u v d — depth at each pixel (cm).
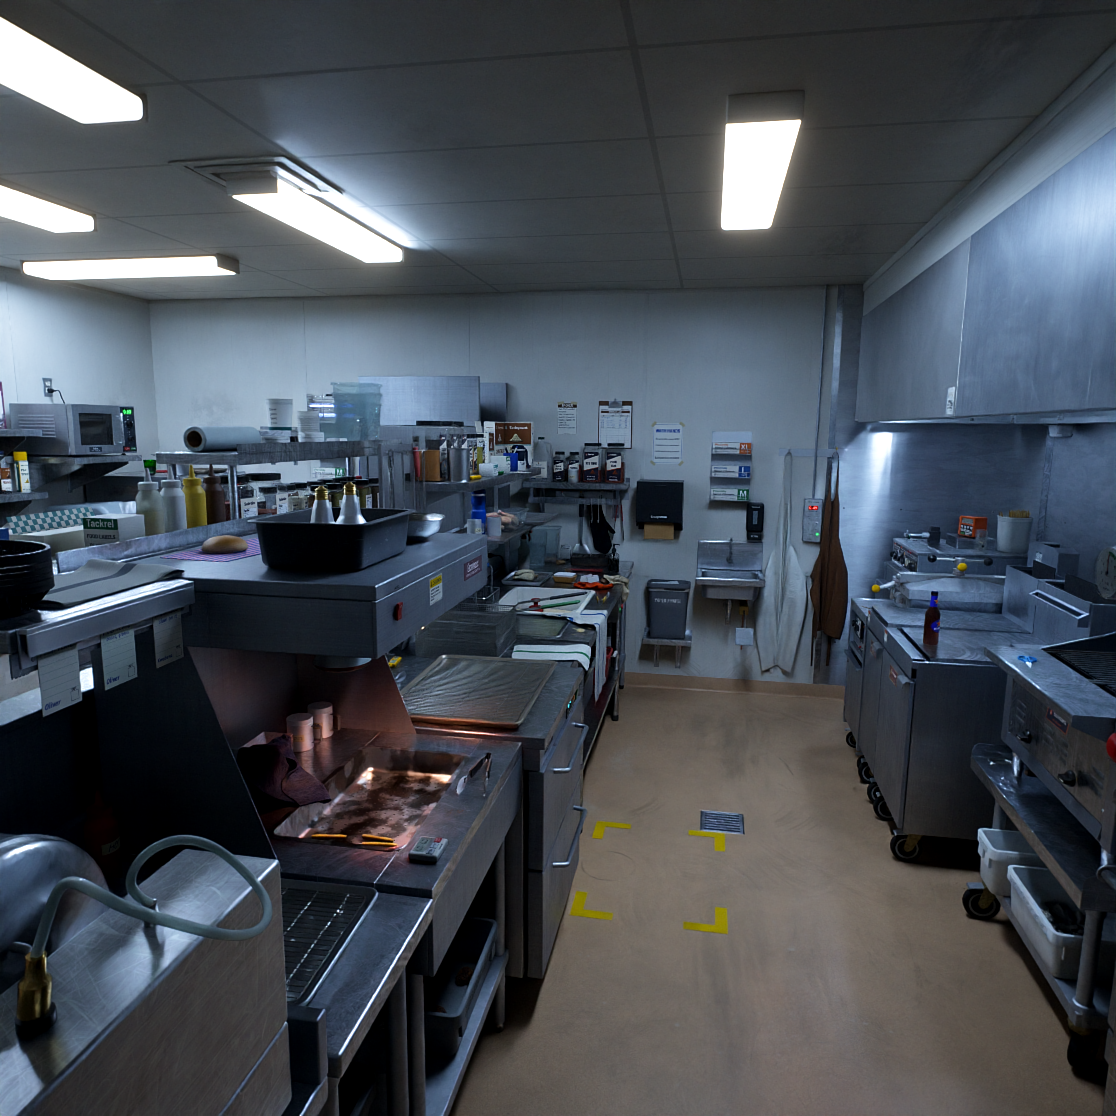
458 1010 194.8
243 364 580.5
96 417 483.3
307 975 127.7
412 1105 167.7
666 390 528.1
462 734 234.5
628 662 562.5
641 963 270.9
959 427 498.9
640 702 530.3
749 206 300.1
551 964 269.9
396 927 143.8
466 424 483.0
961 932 289.3
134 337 573.6
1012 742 276.0
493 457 421.2
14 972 83.7
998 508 502.2
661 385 528.2
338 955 132.3
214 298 576.2
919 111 228.6
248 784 186.2
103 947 81.9
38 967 69.9
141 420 584.0
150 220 358.6
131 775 164.4
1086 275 197.6
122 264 434.7
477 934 231.2
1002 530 448.1
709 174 286.7
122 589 140.8
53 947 88.7
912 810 326.2
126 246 411.3
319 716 229.2
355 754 219.0
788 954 276.3
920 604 404.5
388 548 175.3
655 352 525.6
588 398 538.4
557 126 242.6
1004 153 256.7
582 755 351.1
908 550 469.0
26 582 119.3
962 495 504.8
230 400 586.9
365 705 236.4
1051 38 185.7
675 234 375.0
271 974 98.0
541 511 553.9
